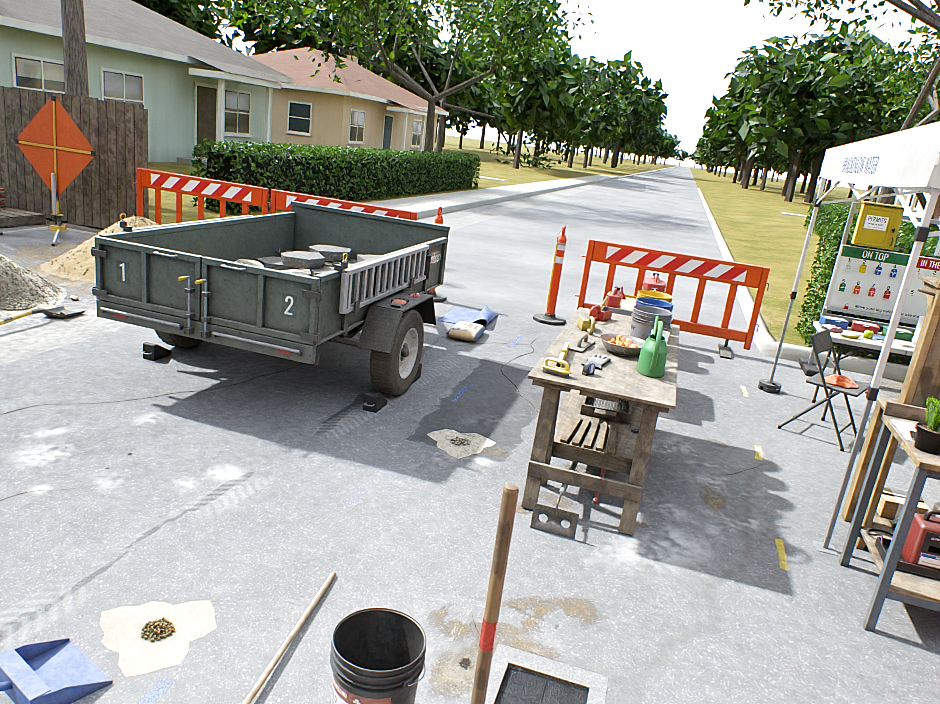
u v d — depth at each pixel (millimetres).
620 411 4603
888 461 3848
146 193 9865
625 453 4139
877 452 3616
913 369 3709
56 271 7591
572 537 3731
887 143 5138
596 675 2781
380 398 5056
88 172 9918
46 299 6523
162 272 4502
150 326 4597
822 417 6077
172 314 4526
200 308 4468
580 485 3860
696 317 7925
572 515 3700
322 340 4419
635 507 3813
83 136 8939
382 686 2177
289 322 4332
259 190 8953
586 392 3647
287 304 4304
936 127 5218
